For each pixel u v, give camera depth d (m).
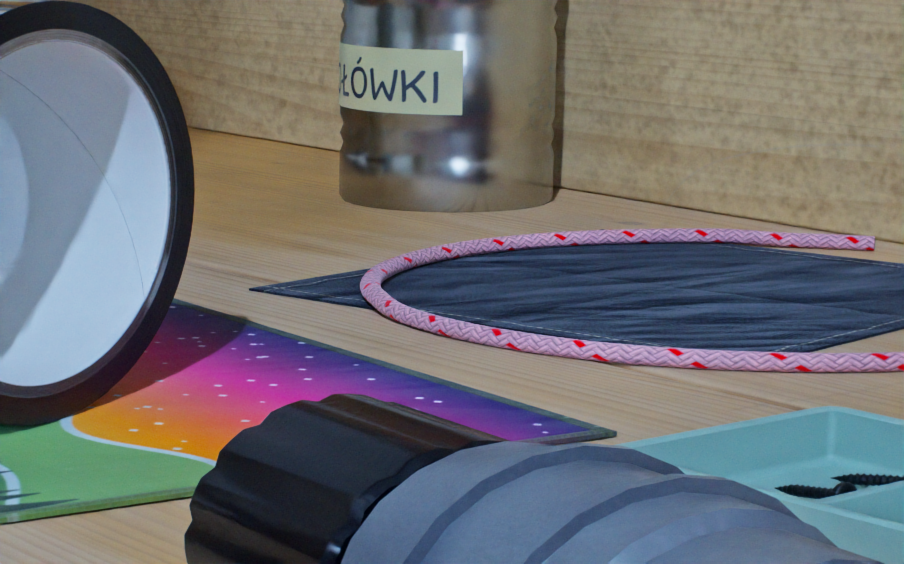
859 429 0.473
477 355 0.593
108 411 0.520
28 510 0.440
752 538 0.264
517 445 0.300
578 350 0.586
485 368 0.578
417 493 0.292
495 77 0.831
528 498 0.281
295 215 0.827
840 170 0.794
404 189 0.839
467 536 0.279
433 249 0.723
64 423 0.508
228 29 1.063
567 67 0.893
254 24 1.047
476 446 0.308
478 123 0.832
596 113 0.883
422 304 0.657
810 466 0.474
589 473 0.285
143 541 0.426
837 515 0.400
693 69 0.841
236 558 0.316
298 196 0.875
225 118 1.074
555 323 0.631
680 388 0.558
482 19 0.825
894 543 0.392
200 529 0.325
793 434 0.471
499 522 0.278
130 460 0.478
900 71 0.769
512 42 0.831
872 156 0.783
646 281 0.698
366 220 0.818
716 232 0.768
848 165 0.791
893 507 0.424
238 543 0.317
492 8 0.826
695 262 0.733
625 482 0.281
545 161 0.855
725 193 0.837
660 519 0.267
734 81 0.827
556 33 0.895
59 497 0.449
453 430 0.315
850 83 0.786
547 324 0.630
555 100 0.900
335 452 0.315
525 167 0.846
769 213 0.822
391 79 0.832
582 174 0.894
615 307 0.656
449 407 0.528
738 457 0.463
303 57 1.022
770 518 0.272
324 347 0.592
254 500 0.316
